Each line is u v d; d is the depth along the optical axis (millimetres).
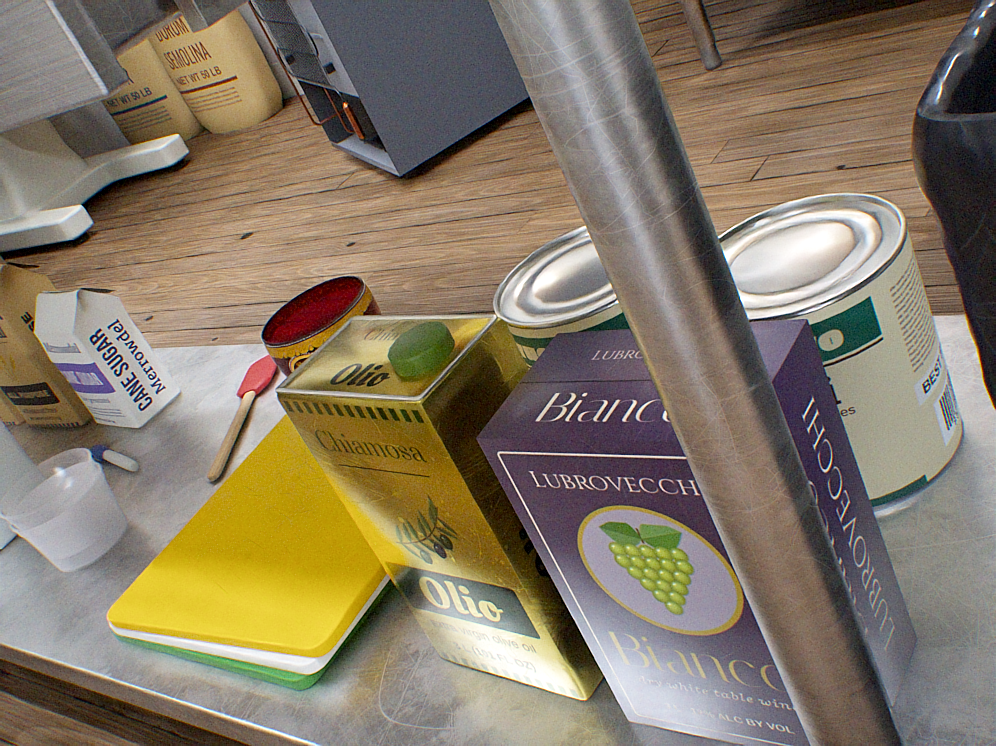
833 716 487
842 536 624
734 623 625
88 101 462
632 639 689
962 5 2024
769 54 2244
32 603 1260
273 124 3690
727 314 395
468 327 714
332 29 2370
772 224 850
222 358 1616
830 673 474
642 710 736
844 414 772
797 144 1853
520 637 776
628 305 397
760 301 769
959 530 766
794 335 587
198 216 3149
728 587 608
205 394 1535
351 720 875
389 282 2136
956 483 802
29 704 1483
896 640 681
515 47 353
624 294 395
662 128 364
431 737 823
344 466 767
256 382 1459
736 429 413
